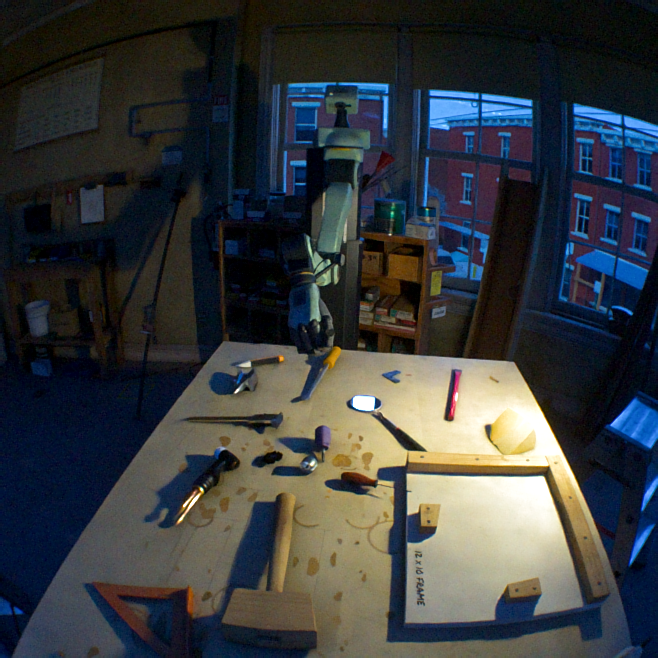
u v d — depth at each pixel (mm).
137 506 762
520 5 1899
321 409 1138
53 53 2246
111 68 2397
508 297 2574
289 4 2444
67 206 2807
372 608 586
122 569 608
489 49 2149
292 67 2627
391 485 870
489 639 504
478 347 2742
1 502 1638
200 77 2498
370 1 2339
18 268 2612
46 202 2778
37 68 2228
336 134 1475
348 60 2540
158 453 927
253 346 1488
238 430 1035
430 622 536
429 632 534
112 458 2162
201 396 1172
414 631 538
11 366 3044
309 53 2563
